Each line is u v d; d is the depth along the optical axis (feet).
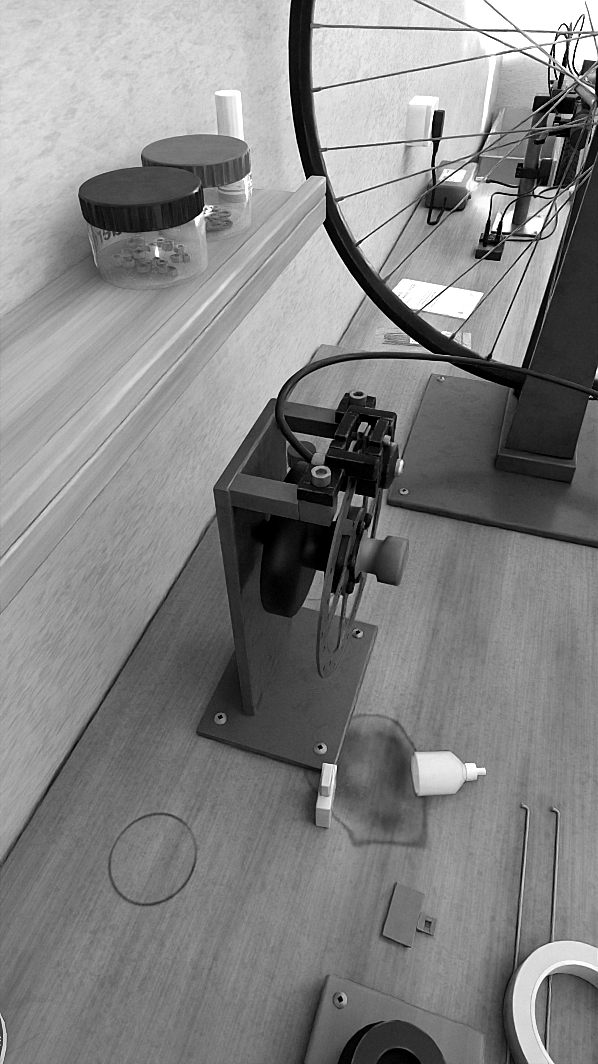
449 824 1.498
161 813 1.528
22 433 0.882
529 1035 1.159
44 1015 1.256
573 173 5.715
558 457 2.278
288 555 1.256
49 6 1.092
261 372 2.446
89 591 1.601
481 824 1.496
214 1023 1.243
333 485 1.093
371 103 3.128
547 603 1.951
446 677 1.776
